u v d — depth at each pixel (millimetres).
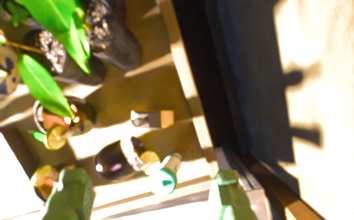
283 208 518
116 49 294
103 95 439
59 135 370
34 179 380
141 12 372
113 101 441
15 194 508
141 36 385
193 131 439
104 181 518
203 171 470
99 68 384
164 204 560
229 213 110
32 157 507
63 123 384
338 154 1142
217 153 1084
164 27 374
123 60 337
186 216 522
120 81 423
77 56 171
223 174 134
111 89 432
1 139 438
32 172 494
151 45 388
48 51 297
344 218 336
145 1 366
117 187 519
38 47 300
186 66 362
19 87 454
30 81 250
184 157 462
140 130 453
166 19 340
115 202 519
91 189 133
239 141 1039
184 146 453
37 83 250
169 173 294
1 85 368
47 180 437
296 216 454
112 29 276
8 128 463
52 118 383
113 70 418
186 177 481
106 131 468
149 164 438
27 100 464
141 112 307
